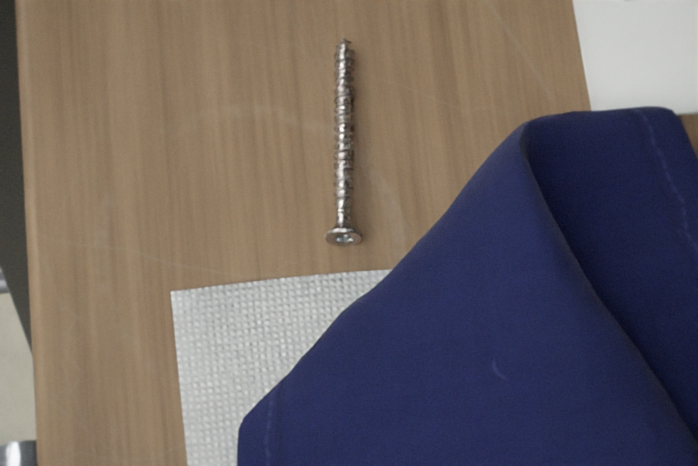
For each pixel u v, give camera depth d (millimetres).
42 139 445
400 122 451
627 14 461
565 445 407
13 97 580
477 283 414
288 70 454
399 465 411
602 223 440
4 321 1392
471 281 415
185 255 437
